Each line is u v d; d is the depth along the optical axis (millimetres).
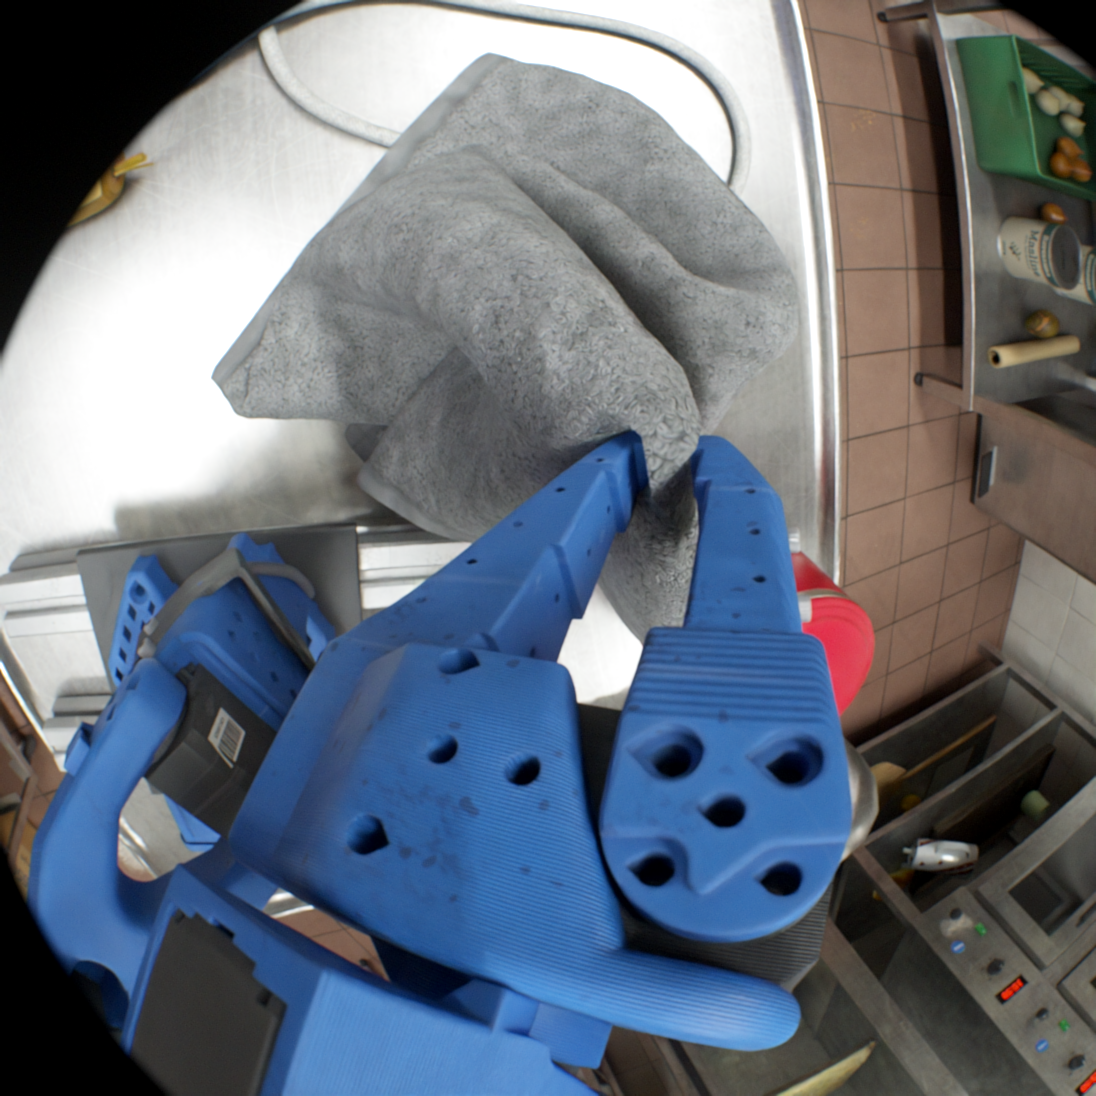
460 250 127
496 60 173
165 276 171
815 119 235
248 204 174
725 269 196
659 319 192
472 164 156
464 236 127
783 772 55
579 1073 1697
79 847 87
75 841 87
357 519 265
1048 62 725
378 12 145
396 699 59
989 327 1183
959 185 995
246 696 137
